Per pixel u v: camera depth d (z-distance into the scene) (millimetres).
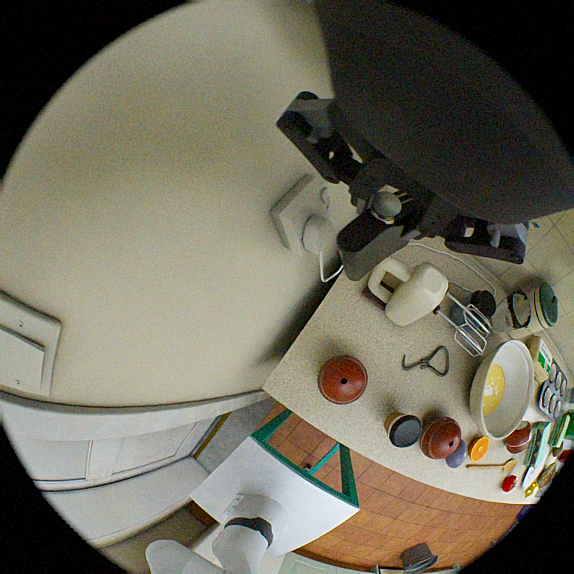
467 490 223
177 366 251
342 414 400
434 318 423
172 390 263
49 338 68
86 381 118
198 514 985
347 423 391
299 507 353
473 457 249
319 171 106
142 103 58
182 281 194
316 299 681
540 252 201
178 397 285
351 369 346
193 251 187
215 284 243
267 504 348
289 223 249
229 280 263
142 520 348
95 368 127
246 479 404
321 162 93
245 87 107
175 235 159
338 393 337
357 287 485
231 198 189
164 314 192
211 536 564
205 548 431
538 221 165
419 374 392
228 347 352
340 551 692
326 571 459
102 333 128
